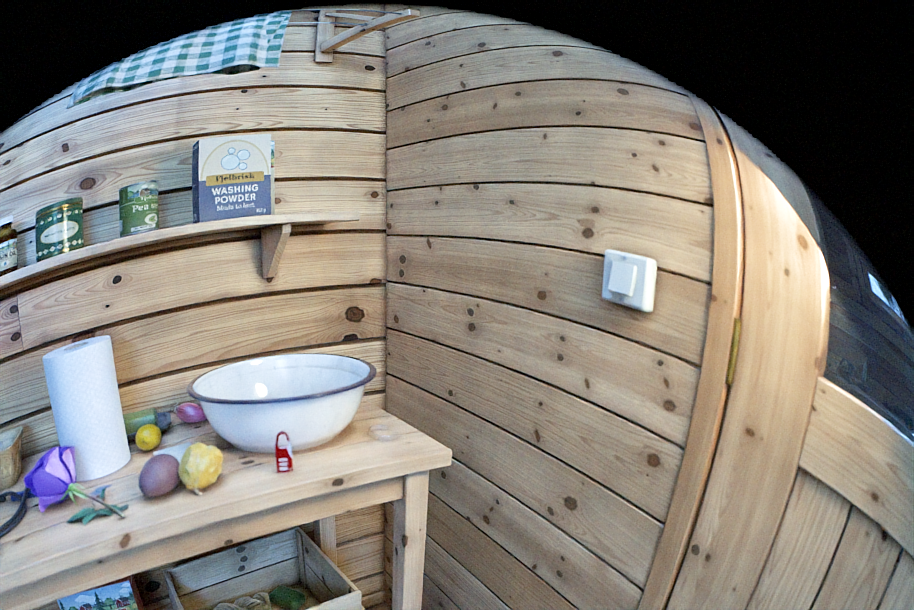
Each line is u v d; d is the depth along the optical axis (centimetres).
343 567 155.9
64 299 79.5
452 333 97.5
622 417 70.5
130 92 51.1
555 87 44.1
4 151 43.8
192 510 71.1
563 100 45.4
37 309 77.5
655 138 38.2
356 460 82.6
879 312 103.9
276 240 85.1
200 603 124.3
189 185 76.7
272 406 76.0
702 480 60.3
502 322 84.0
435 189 82.0
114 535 66.8
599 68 33.0
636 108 36.0
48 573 64.2
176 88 56.3
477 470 106.6
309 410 78.3
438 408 111.3
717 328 48.6
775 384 45.1
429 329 103.5
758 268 38.9
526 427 89.2
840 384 124.5
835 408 38.3
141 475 71.1
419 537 97.0
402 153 84.0
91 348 69.0
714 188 36.2
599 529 81.8
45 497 71.0
